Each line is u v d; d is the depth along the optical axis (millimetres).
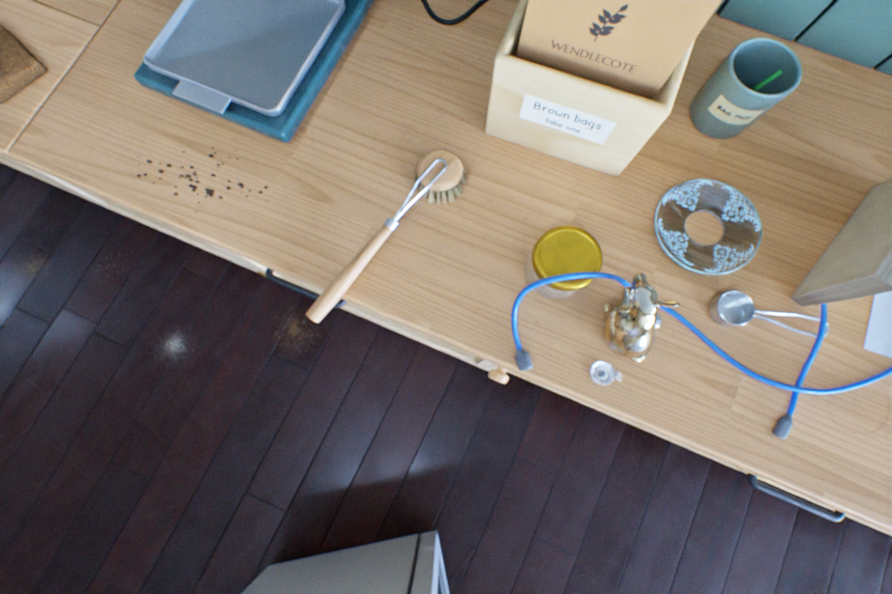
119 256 1440
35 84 554
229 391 1352
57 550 1261
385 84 554
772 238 513
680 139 539
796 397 469
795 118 545
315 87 521
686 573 1250
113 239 1452
